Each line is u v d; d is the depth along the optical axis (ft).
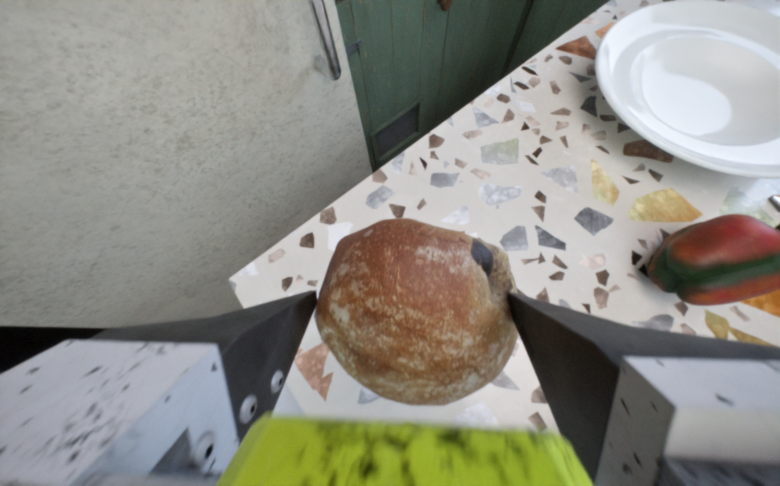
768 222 0.983
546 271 0.979
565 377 0.236
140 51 0.810
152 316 1.703
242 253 1.840
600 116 1.196
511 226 1.048
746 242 0.738
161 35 0.815
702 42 1.167
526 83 1.292
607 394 0.185
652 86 1.192
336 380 0.905
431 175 1.154
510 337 0.355
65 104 0.788
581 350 0.213
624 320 0.905
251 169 1.387
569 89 1.261
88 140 0.880
